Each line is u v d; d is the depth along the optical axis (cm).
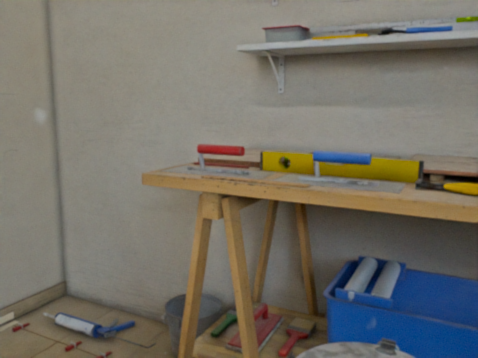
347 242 150.2
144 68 178.7
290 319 145.1
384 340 45.9
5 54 182.6
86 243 210.2
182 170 113.4
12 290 195.1
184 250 183.3
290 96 151.7
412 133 135.3
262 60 154.5
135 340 180.0
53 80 203.9
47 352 170.9
